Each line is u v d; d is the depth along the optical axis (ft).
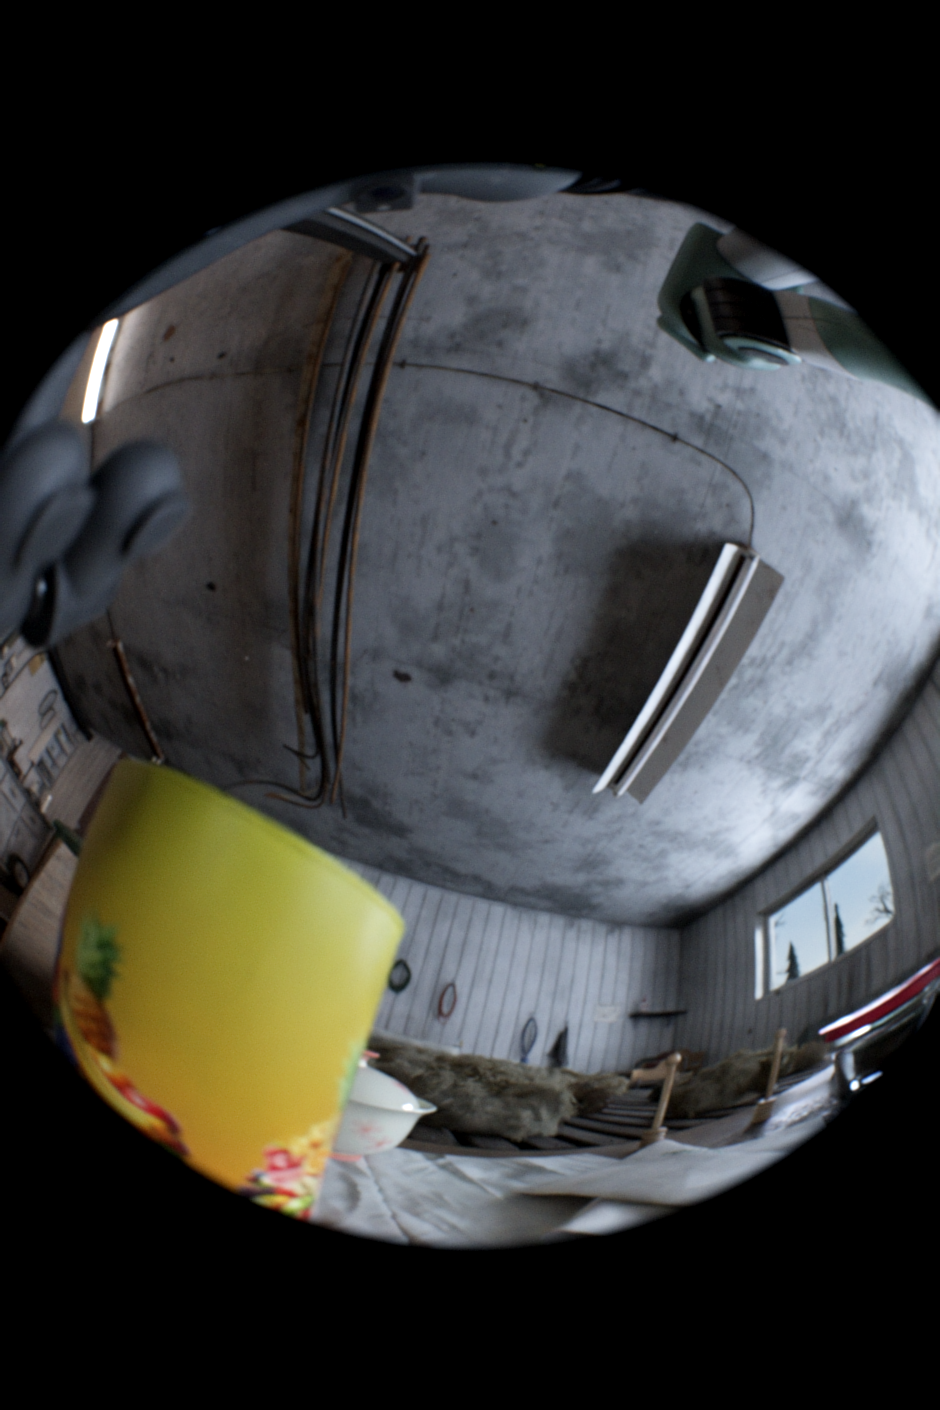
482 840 8.143
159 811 0.174
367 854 9.624
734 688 4.875
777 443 2.792
